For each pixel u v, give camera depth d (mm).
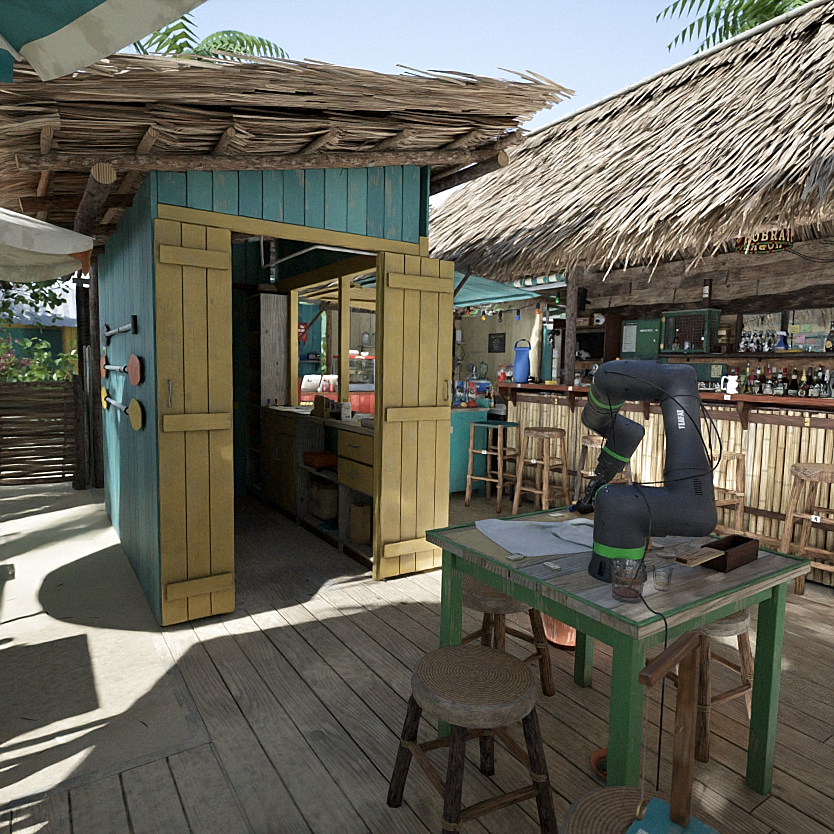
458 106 2940
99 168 2219
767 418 3723
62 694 2249
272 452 4890
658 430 4396
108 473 4660
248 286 5494
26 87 2017
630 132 4760
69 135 2343
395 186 3336
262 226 2929
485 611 2119
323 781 1806
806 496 3561
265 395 5215
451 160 3318
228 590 2945
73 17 1365
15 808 1676
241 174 2853
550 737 2042
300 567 3700
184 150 2660
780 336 5654
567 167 5006
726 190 2884
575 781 1827
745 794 1783
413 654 2612
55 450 5687
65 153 2290
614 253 3414
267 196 2932
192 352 2749
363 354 7531
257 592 3284
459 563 1906
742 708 2239
